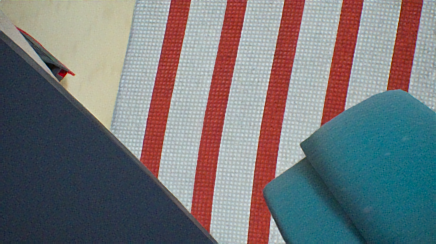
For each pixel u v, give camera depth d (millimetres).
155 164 352
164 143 353
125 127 356
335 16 344
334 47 343
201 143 350
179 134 352
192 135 351
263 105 346
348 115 52
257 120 346
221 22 354
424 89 334
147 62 357
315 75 344
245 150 346
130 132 356
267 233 341
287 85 345
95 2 367
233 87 350
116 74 361
